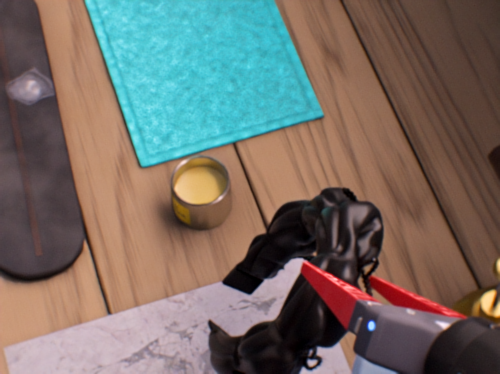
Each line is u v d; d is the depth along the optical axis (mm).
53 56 1223
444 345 709
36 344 1054
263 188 1135
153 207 1127
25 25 1230
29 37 1222
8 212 1113
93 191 1137
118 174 1147
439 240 1102
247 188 1136
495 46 1218
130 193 1135
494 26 1231
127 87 1195
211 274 1088
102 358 1046
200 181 1107
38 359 1047
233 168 1148
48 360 1046
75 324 1065
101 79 1207
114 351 1049
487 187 1130
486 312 935
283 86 1192
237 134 1163
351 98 1188
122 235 1112
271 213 1121
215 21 1237
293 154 1155
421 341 718
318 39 1228
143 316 1066
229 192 1092
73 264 1097
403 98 1186
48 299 1079
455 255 1093
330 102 1186
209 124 1170
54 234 1100
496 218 1113
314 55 1217
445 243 1100
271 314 1065
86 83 1204
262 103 1182
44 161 1142
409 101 1184
